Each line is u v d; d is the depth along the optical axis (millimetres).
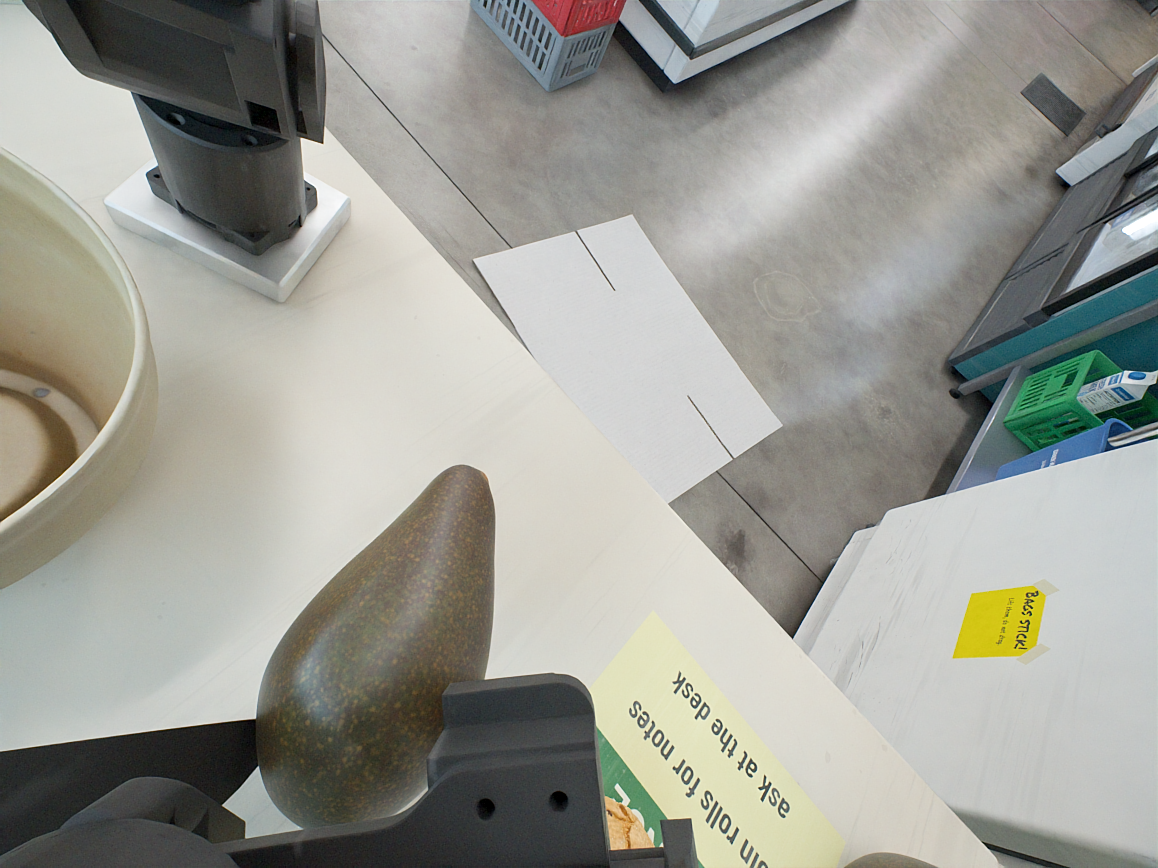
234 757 166
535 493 317
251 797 224
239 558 252
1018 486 1117
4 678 215
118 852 79
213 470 262
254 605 247
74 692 219
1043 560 920
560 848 89
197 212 279
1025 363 1935
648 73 2218
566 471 331
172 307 285
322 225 317
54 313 229
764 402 1752
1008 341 1998
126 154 308
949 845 328
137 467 196
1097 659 735
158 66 197
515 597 289
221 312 293
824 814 308
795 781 307
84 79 317
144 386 173
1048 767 673
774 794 300
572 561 309
